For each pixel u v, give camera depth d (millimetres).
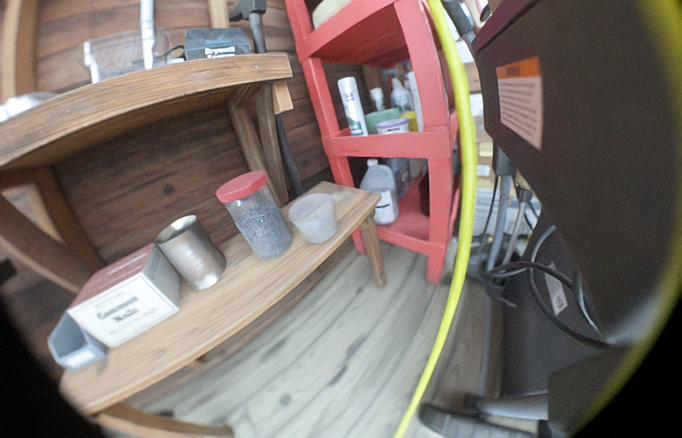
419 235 520
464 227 117
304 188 707
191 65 187
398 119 514
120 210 223
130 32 222
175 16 316
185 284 212
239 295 202
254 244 278
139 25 225
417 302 424
